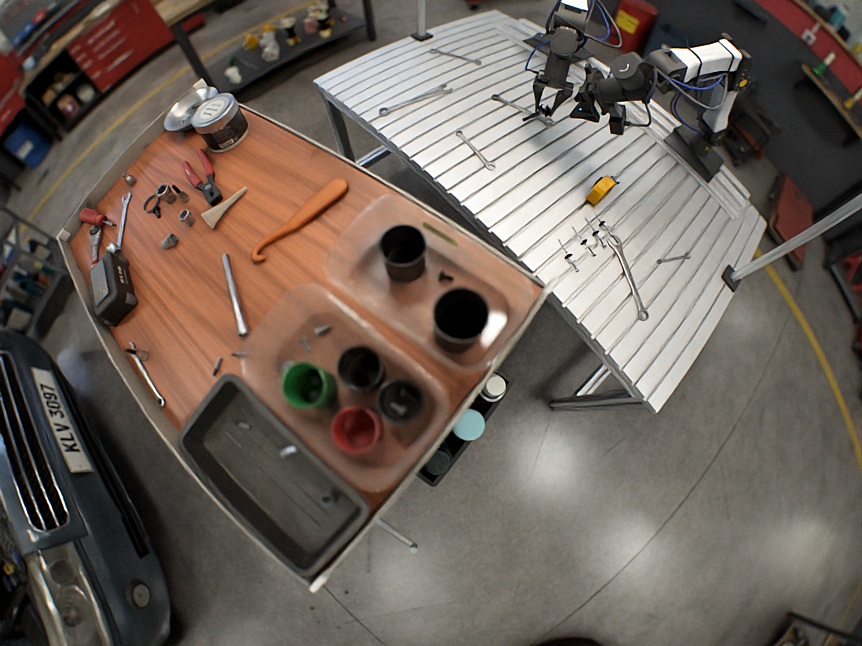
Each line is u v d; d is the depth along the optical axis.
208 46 2.133
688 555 1.115
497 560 1.159
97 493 0.717
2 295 1.473
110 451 1.227
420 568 1.151
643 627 1.018
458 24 1.006
